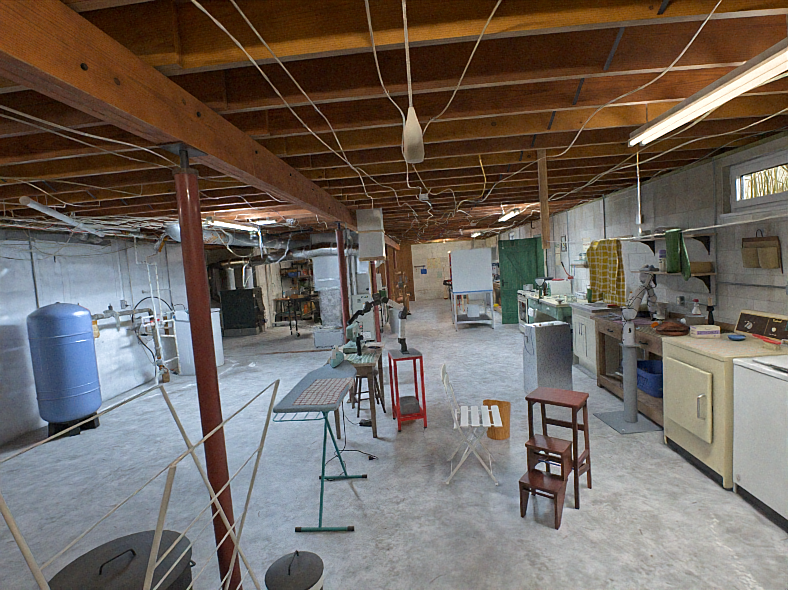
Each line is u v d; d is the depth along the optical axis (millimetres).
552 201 6110
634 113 2503
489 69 1771
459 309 13344
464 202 5793
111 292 6067
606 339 5100
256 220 5977
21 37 925
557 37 1741
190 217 1665
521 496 2534
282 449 3787
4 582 2235
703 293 3860
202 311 1698
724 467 2603
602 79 2121
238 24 1430
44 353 4292
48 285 5008
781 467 2178
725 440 2588
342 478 3170
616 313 5067
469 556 2243
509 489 2868
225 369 7189
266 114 2230
